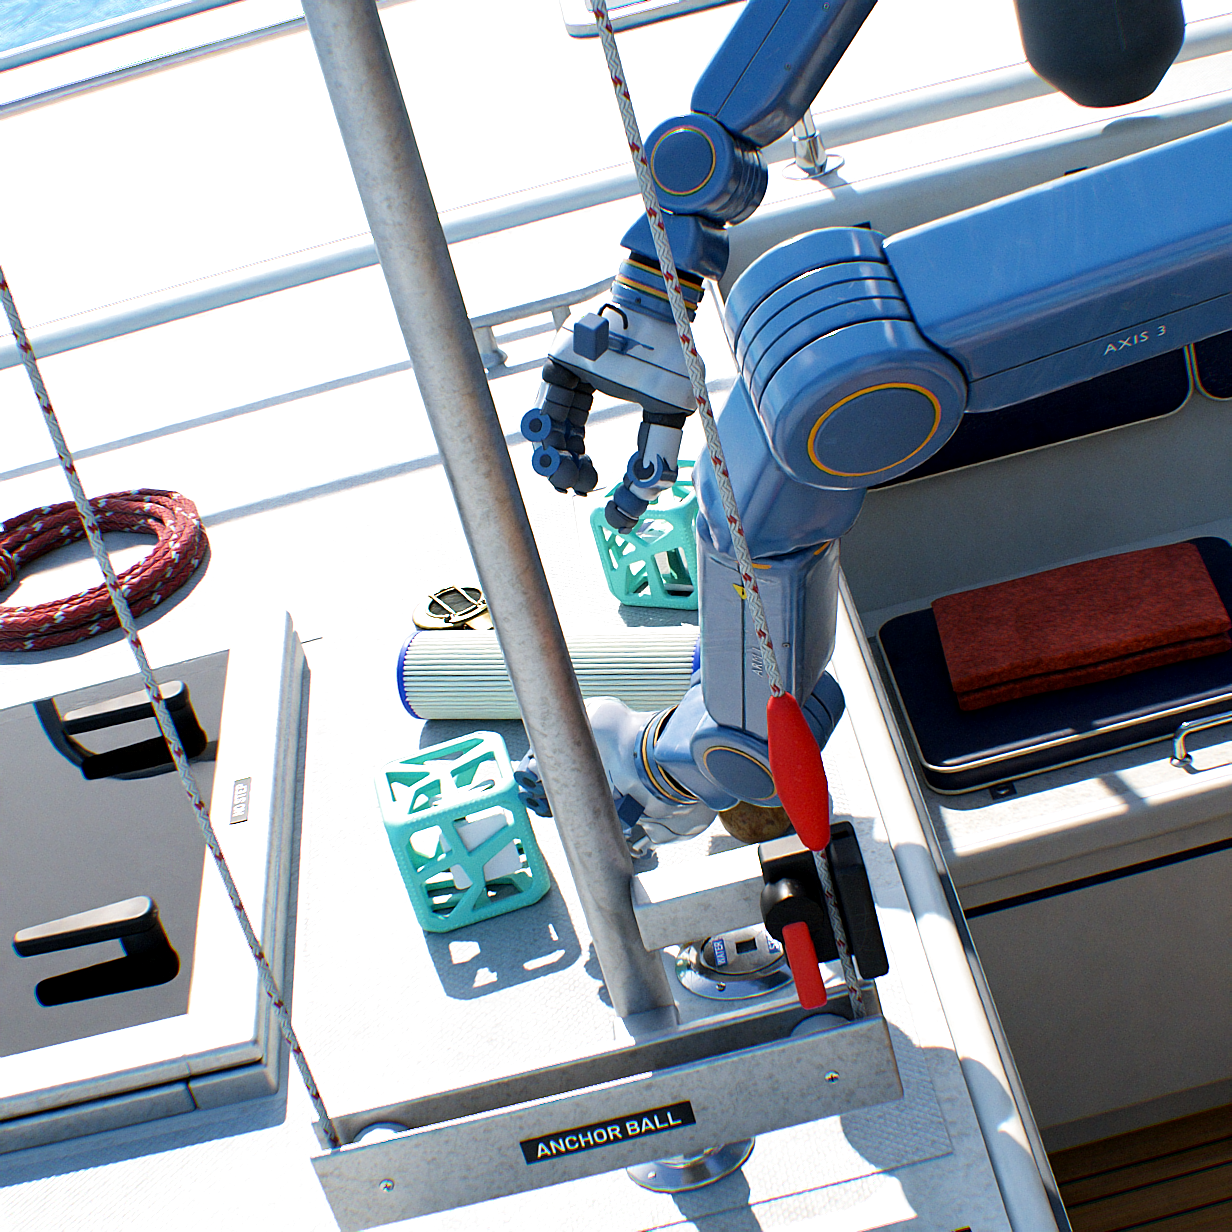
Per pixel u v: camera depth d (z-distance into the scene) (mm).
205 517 2363
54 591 2301
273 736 1862
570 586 2051
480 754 1667
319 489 2353
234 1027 1543
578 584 2051
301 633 2097
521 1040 1533
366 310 2756
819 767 1217
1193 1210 2573
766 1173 1370
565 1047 1516
